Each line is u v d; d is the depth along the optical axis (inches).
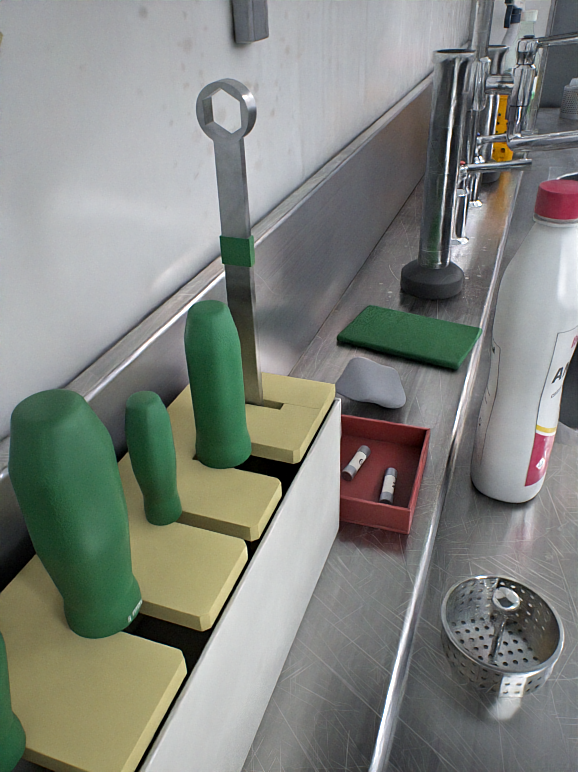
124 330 16.33
